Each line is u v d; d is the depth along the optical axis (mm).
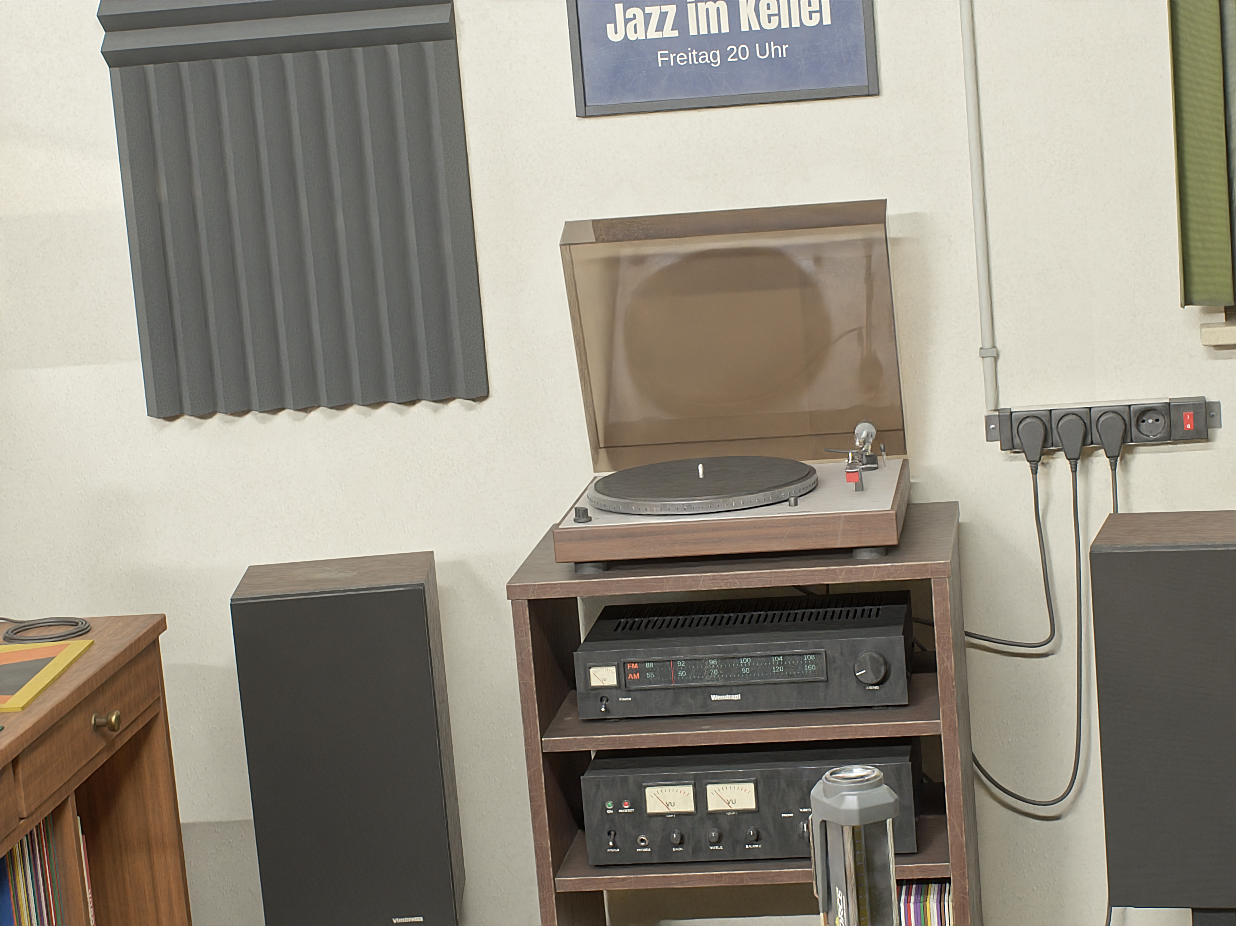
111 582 4442
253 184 4275
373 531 4372
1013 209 4161
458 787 4427
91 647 3651
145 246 4297
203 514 4403
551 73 4213
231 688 4447
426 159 4236
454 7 4215
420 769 4055
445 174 4210
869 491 3946
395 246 4259
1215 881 3918
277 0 4197
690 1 4160
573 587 3876
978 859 4247
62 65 4307
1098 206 4144
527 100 4225
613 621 4120
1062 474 4220
